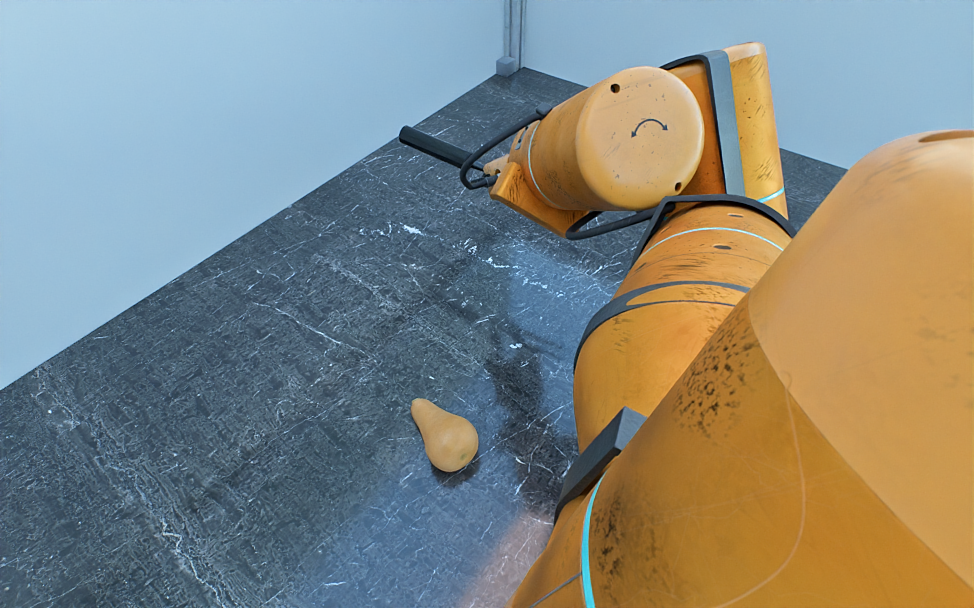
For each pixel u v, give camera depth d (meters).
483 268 0.835
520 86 1.246
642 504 0.084
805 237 0.072
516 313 0.770
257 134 0.834
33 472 0.622
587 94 0.334
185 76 0.702
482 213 0.928
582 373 0.203
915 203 0.053
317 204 0.958
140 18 0.629
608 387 0.184
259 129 0.832
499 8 1.183
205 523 0.577
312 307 0.788
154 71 0.669
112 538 0.569
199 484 0.607
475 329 0.751
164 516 0.583
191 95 0.721
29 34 0.554
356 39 0.902
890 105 0.880
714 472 0.069
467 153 0.699
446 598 0.522
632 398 0.174
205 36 0.699
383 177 1.010
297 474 0.612
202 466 0.622
